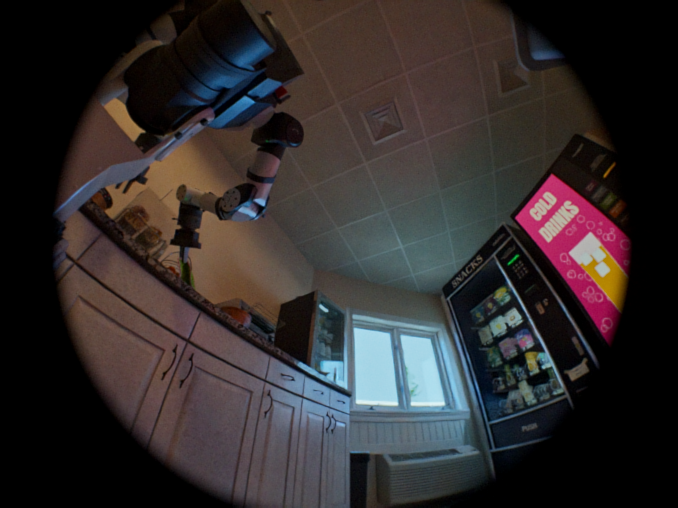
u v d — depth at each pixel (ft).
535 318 3.975
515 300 5.423
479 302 7.306
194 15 1.475
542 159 6.699
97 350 1.411
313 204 8.206
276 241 8.347
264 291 6.813
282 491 2.383
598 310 2.869
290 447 2.899
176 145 1.192
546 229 4.260
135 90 0.942
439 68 5.271
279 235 8.672
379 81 5.586
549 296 3.817
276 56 1.656
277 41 1.708
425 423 6.793
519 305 5.598
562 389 3.323
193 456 1.721
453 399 8.013
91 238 1.638
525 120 5.932
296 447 3.000
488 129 6.233
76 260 1.507
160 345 1.954
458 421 7.098
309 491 2.766
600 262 3.028
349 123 6.358
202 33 0.840
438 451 5.801
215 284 5.222
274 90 1.821
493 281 6.945
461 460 5.411
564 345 3.237
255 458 2.321
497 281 6.948
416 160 7.042
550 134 6.106
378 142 6.689
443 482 4.844
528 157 6.706
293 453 2.891
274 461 2.539
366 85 5.665
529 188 7.471
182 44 0.865
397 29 4.723
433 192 7.771
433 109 5.997
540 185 4.575
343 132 6.532
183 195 2.498
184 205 2.604
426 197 7.921
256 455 2.356
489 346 5.762
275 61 1.626
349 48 5.068
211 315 2.702
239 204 2.236
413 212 8.354
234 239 6.348
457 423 7.031
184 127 1.141
